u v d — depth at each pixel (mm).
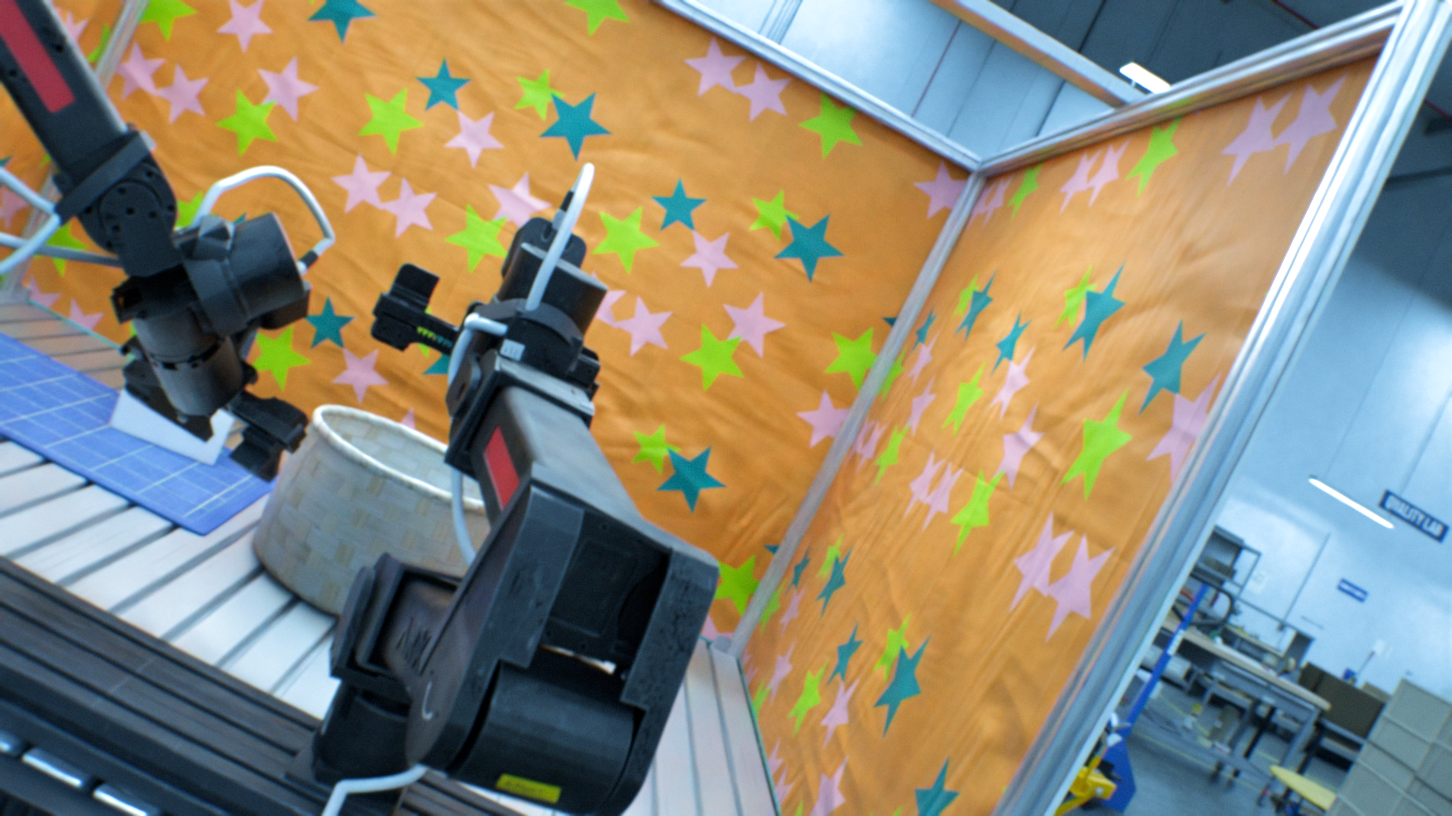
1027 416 961
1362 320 12475
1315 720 7521
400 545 992
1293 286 607
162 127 1417
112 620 696
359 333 1472
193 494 1090
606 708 433
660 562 460
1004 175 1418
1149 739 7933
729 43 1466
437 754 406
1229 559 12684
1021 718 716
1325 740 12297
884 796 860
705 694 1328
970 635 857
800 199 1498
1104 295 920
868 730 962
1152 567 620
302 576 987
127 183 645
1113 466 763
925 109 11884
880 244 1514
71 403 1144
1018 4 11819
